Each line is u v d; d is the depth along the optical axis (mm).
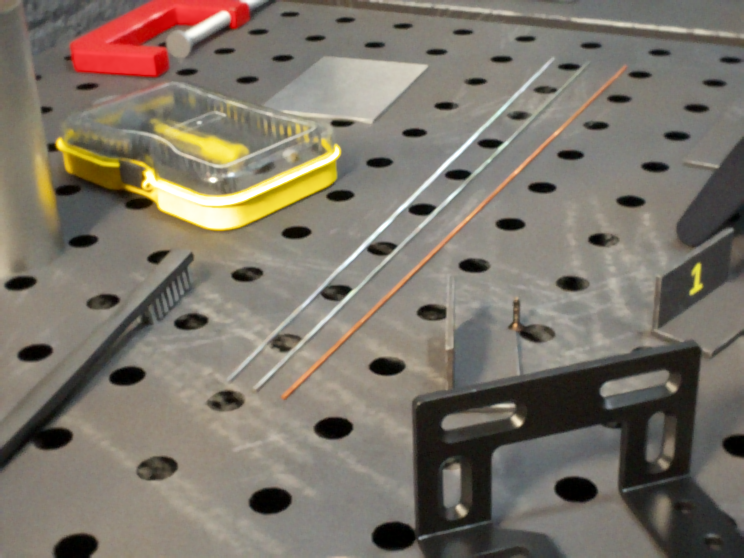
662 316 547
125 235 662
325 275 614
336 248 639
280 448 489
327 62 892
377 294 595
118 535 446
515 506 452
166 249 646
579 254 623
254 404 516
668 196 678
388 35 952
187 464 482
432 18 987
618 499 453
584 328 560
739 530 435
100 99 791
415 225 659
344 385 526
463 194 691
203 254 639
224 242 650
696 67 860
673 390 436
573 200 679
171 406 518
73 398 526
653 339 549
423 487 422
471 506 432
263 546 438
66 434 508
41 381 515
